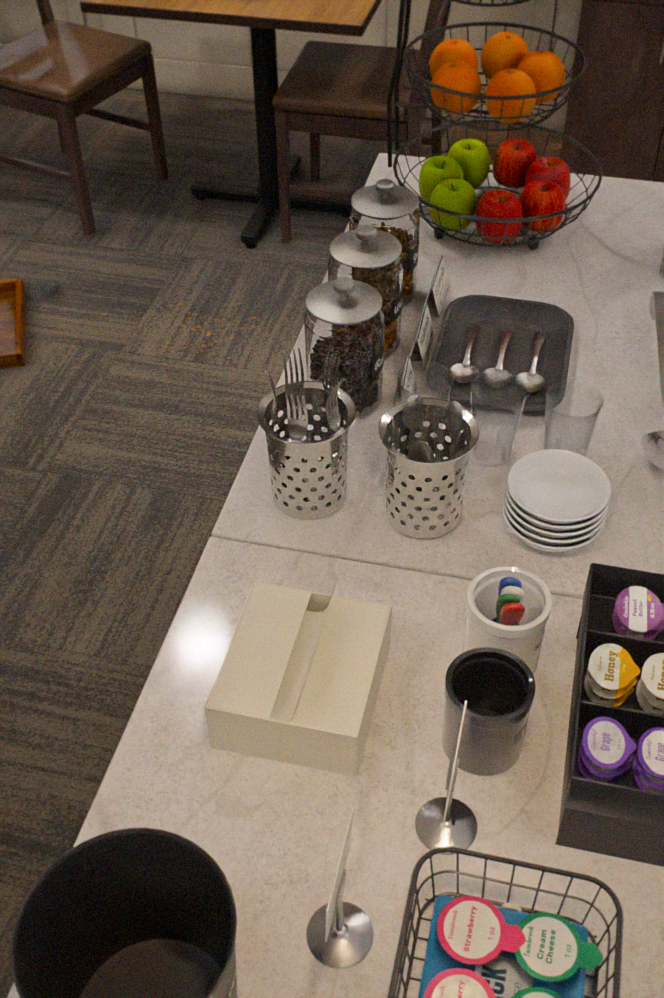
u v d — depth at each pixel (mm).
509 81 1580
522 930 912
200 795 1058
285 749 1066
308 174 3716
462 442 1239
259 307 3152
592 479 1271
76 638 2289
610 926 925
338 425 1250
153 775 1074
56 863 827
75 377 2922
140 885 894
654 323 1614
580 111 3257
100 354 2995
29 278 3266
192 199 3598
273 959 944
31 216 3525
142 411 2819
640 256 1745
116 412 2817
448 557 1280
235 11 2783
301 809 1047
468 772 1070
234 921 793
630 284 1688
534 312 1612
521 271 1715
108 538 2496
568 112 3268
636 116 3229
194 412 2815
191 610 1225
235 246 3389
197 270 3293
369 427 1448
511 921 943
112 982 927
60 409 2827
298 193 3273
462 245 1771
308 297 1386
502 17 3720
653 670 1015
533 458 1287
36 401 2851
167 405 2836
